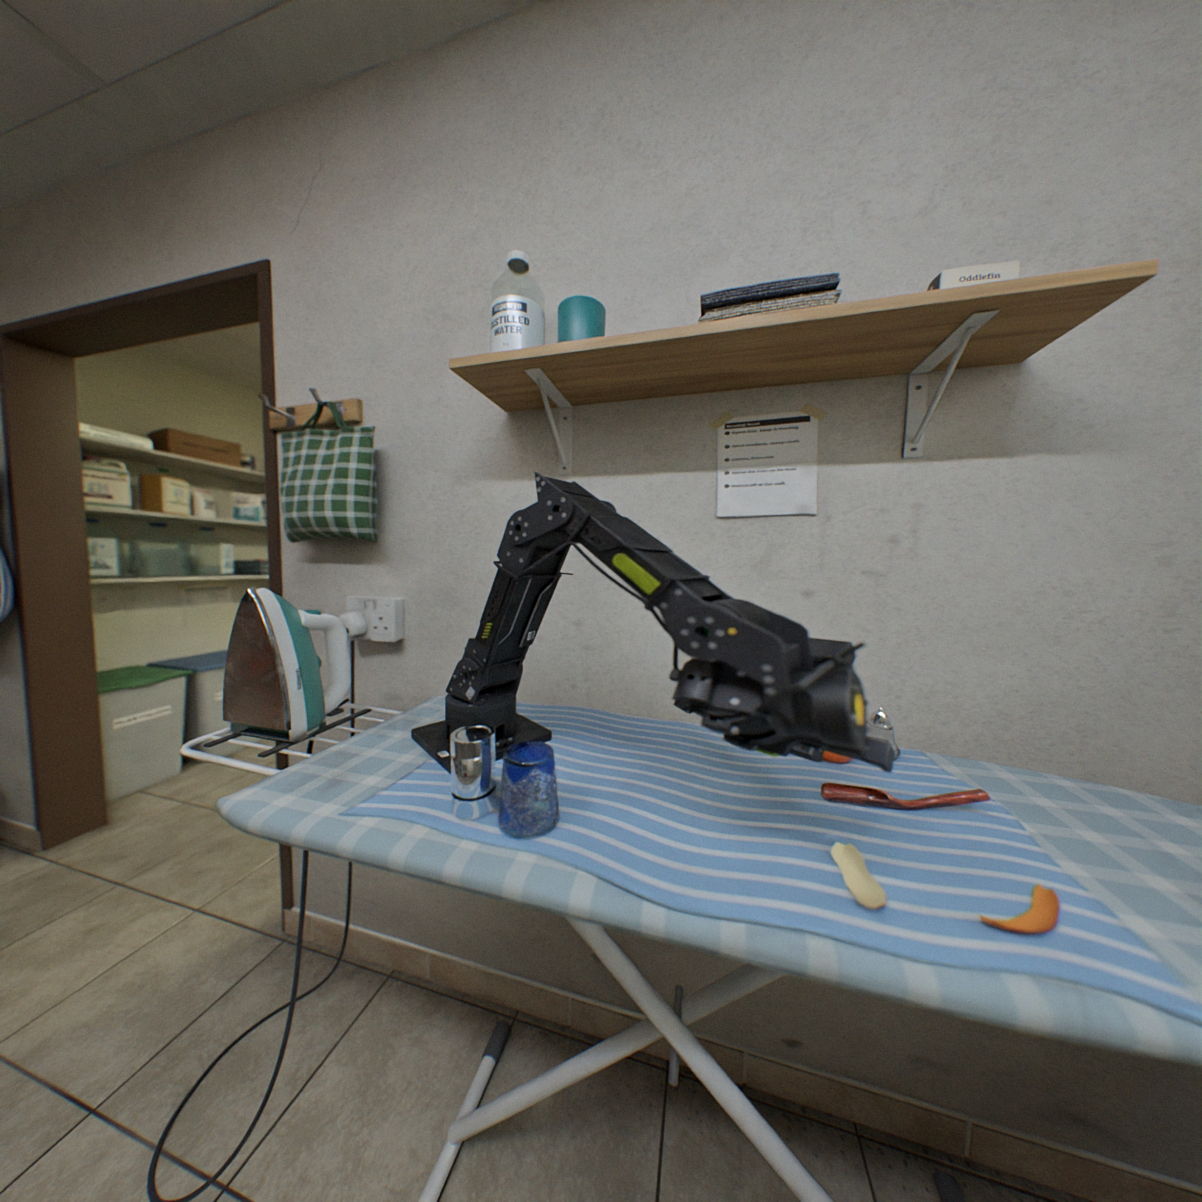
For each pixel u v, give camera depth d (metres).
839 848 0.334
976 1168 0.595
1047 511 0.537
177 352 1.865
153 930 0.960
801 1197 0.405
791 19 0.578
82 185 0.992
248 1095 0.666
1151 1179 0.548
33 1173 0.579
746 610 0.300
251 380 2.162
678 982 0.716
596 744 0.535
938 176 0.545
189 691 1.711
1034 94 0.514
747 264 0.614
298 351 0.849
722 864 0.323
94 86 0.838
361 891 0.899
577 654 0.727
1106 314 0.509
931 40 0.538
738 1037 0.694
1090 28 0.496
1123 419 0.512
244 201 0.862
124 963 0.881
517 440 0.731
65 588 1.233
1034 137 0.517
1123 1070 0.555
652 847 0.341
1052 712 0.550
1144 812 0.402
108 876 1.120
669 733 0.572
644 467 0.674
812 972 0.253
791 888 0.299
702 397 0.643
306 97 0.804
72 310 1.021
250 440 2.186
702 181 0.623
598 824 0.371
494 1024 0.773
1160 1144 0.549
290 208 0.831
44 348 1.177
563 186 0.680
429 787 0.427
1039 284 0.394
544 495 0.399
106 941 0.931
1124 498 0.516
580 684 0.729
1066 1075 0.572
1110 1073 0.559
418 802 0.400
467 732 0.388
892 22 0.548
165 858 1.190
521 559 0.429
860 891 0.295
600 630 0.713
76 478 1.246
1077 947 0.255
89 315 1.014
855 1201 0.563
